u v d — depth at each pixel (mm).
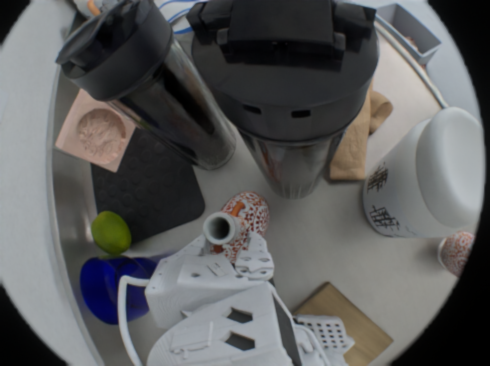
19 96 277
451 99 976
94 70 101
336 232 245
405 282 196
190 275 101
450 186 88
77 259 273
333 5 61
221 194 296
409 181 128
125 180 340
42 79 356
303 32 61
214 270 106
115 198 337
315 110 66
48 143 322
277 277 249
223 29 69
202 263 112
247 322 72
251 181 291
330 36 59
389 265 212
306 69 67
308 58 68
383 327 185
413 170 125
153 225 306
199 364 56
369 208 217
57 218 273
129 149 355
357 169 240
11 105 253
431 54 928
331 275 232
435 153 99
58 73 393
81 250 291
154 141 344
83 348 192
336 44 59
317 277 236
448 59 1033
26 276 181
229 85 72
